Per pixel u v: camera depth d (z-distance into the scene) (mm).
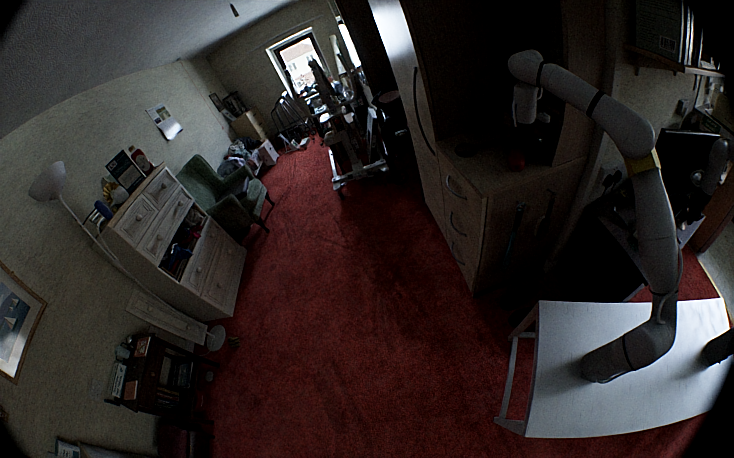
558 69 285
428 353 1036
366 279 1497
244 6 1765
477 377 853
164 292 1379
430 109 763
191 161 2090
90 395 544
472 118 777
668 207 145
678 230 306
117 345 887
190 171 2073
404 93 991
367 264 1577
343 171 2489
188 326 1500
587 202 645
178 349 1116
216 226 1899
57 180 554
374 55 1743
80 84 746
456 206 908
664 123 328
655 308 175
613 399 247
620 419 192
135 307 1185
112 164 1092
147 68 1617
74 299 725
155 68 1763
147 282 1274
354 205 2067
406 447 740
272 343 1399
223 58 3005
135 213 1082
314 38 3231
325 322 1384
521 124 490
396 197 1932
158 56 1564
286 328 1448
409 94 919
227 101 3258
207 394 1233
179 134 2167
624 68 248
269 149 3504
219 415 1094
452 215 1019
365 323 1287
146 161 1276
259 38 2899
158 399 897
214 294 1603
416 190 1898
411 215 1730
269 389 1165
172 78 2081
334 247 1805
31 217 492
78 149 891
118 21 575
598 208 596
